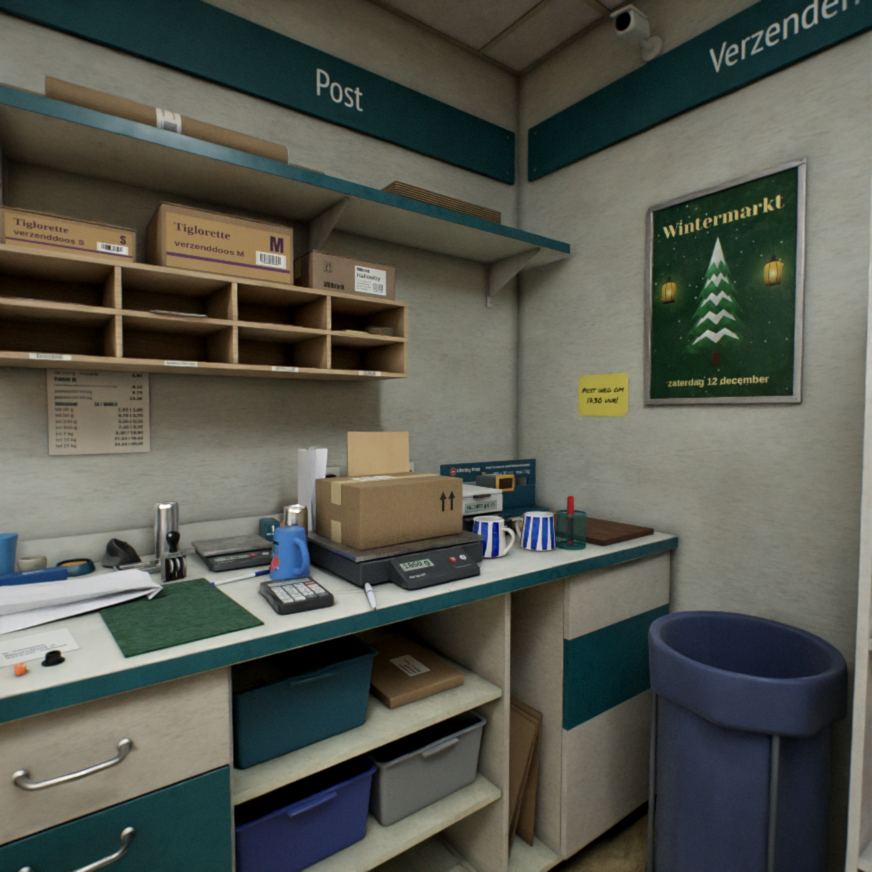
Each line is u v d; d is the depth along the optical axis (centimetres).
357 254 181.3
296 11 166.1
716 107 159.6
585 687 149.4
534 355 219.1
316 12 169.9
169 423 149.1
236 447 160.0
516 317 225.7
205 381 154.3
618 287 187.6
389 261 188.7
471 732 135.0
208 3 151.1
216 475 156.9
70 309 113.3
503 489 165.7
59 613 98.8
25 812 75.7
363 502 122.0
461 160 203.4
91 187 136.4
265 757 105.1
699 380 165.2
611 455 191.4
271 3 161.4
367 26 180.6
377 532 124.5
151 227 135.5
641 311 180.8
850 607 136.2
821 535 141.0
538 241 188.6
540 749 153.2
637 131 178.5
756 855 117.8
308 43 168.7
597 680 152.5
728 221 157.2
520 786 148.2
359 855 114.8
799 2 139.9
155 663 82.9
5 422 127.9
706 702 119.3
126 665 81.1
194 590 114.7
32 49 128.2
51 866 77.7
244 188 143.5
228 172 133.9
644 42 171.0
